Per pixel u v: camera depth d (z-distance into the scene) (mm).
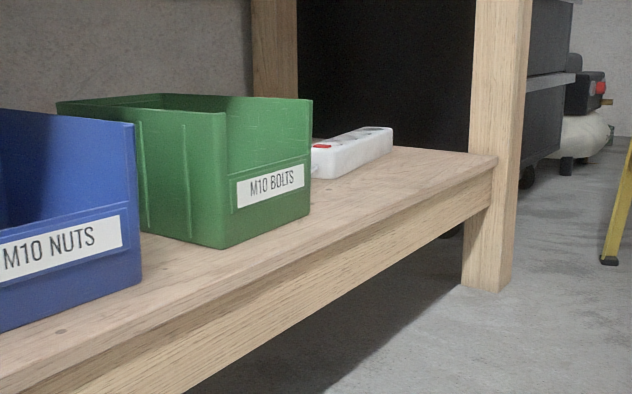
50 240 390
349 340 872
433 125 1229
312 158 813
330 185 778
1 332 378
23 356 351
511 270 1074
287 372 788
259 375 781
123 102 692
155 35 1089
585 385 751
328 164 804
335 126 1377
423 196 756
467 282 1059
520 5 914
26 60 902
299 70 1406
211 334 479
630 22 2688
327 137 1397
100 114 580
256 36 1232
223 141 506
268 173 563
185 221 546
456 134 1203
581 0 1563
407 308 976
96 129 461
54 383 368
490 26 941
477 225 1025
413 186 767
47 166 522
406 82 1246
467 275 1056
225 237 528
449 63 1181
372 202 690
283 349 848
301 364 807
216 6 1201
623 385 750
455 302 997
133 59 1058
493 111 967
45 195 534
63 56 949
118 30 1024
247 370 794
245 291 506
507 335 882
